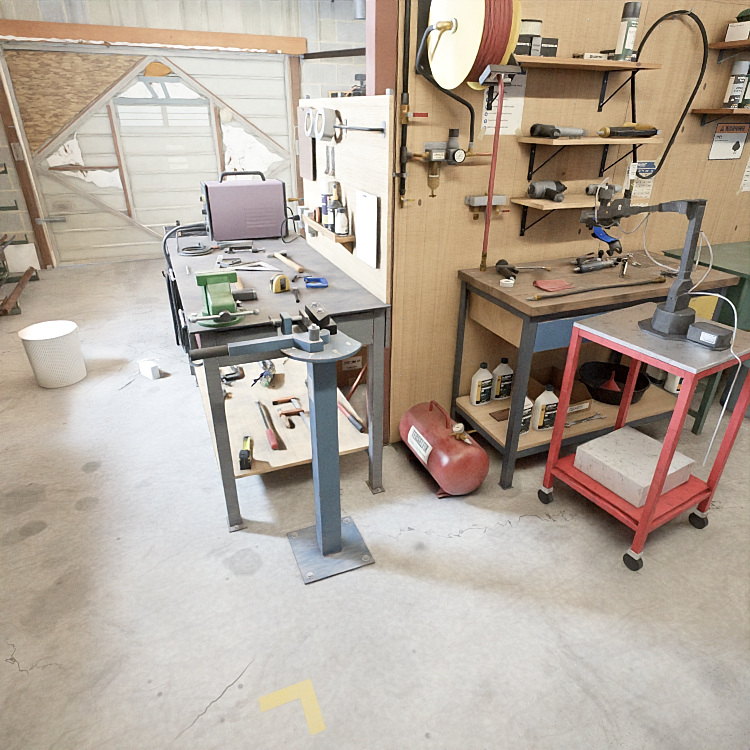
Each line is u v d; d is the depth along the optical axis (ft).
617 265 8.283
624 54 6.833
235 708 4.985
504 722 4.896
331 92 19.589
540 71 7.126
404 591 6.220
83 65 16.548
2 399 10.195
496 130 5.673
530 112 7.327
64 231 18.323
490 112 7.096
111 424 9.431
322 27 18.625
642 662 5.446
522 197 7.796
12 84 16.173
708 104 8.484
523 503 7.641
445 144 7.033
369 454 7.677
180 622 5.813
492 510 7.500
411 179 7.068
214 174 19.441
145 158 18.372
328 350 5.279
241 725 4.849
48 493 7.730
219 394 6.217
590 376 9.590
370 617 5.896
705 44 7.799
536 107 7.330
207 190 9.501
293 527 7.153
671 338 5.886
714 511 7.529
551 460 7.275
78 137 17.379
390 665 5.388
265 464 7.226
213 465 8.378
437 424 7.848
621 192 8.561
